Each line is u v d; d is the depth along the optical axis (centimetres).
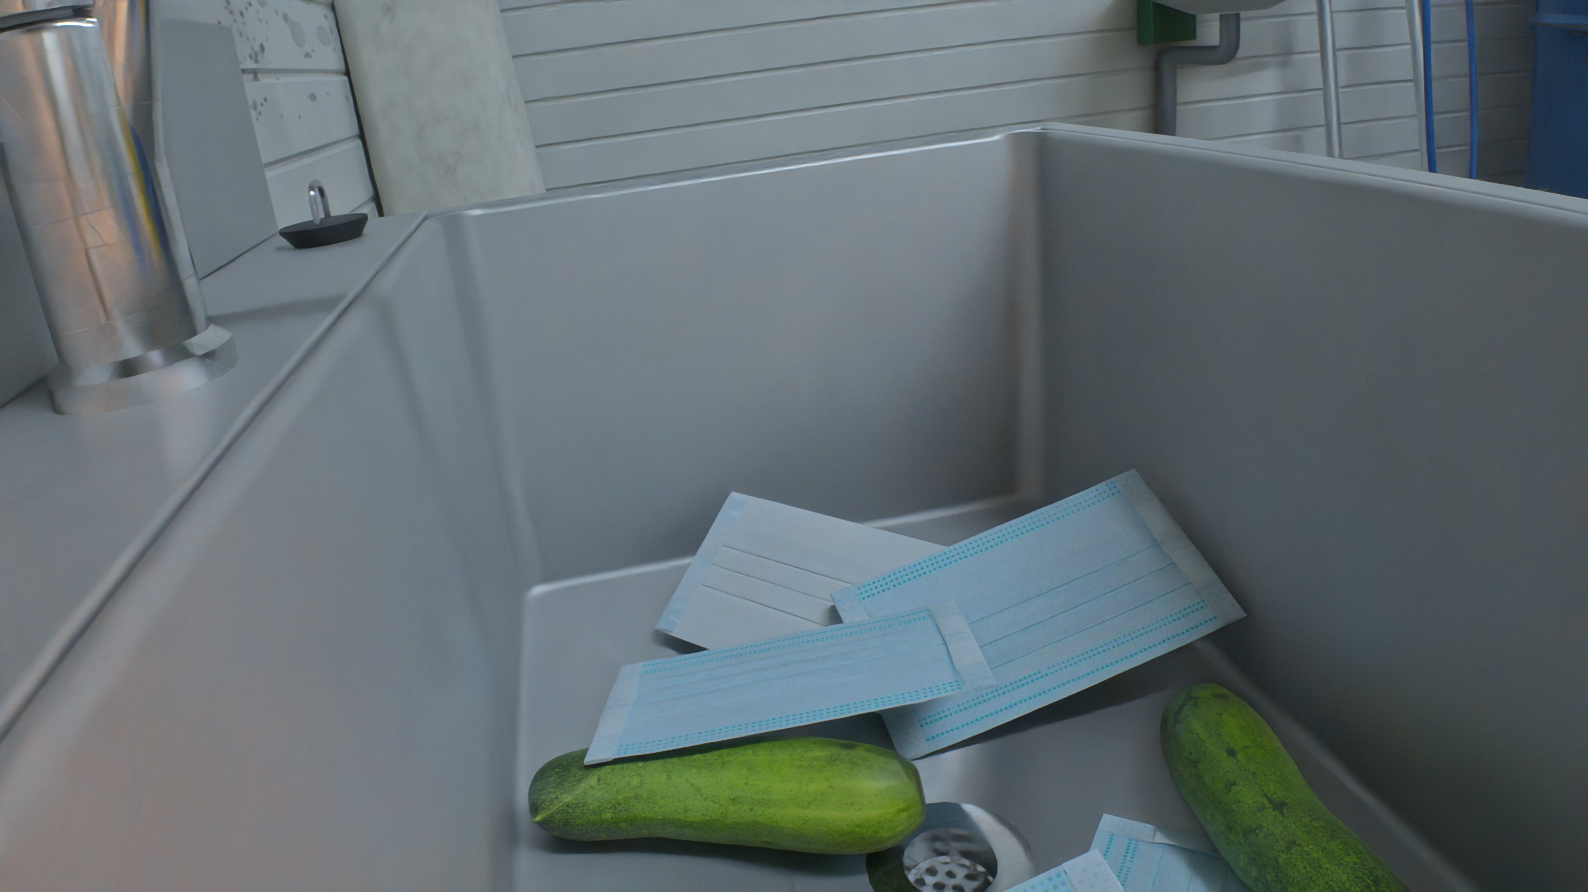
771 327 58.3
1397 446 32.9
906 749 42.9
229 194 47.4
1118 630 43.8
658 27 131.5
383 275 37.3
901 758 37.2
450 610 36.7
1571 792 26.3
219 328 26.9
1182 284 44.7
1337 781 37.3
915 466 62.8
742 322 57.9
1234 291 41.0
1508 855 29.0
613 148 135.5
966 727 42.8
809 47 135.6
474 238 53.8
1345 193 33.5
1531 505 27.4
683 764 38.9
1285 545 40.0
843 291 58.3
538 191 100.3
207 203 44.2
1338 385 35.5
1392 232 31.6
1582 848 25.7
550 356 56.6
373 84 90.9
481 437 53.9
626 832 38.7
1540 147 137.1
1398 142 155.7
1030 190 57.6
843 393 60.4
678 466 60.1
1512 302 27.1
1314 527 38.0
